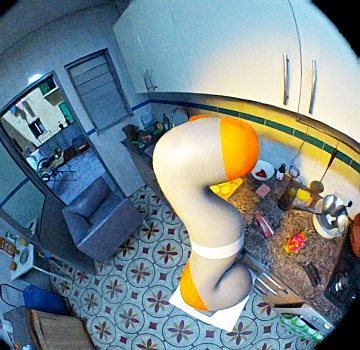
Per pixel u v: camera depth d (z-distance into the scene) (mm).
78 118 1433
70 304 1201
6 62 572
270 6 139
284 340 410
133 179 2295
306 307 270
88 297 1277
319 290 260
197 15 350
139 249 1664
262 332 609
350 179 339
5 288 634
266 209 682
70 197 2887
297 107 316
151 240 1717
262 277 637
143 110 1849
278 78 315
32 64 809
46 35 709
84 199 1575
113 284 1380
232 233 258
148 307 1125
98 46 1121
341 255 282
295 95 299
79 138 4493
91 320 1043
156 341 828
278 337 478
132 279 1394
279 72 298
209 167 228
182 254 1487
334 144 389
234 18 267
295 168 690
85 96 1462
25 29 423
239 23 272
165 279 1323
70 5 519
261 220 630
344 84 116
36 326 422
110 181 2857
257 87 406
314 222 459
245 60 369
